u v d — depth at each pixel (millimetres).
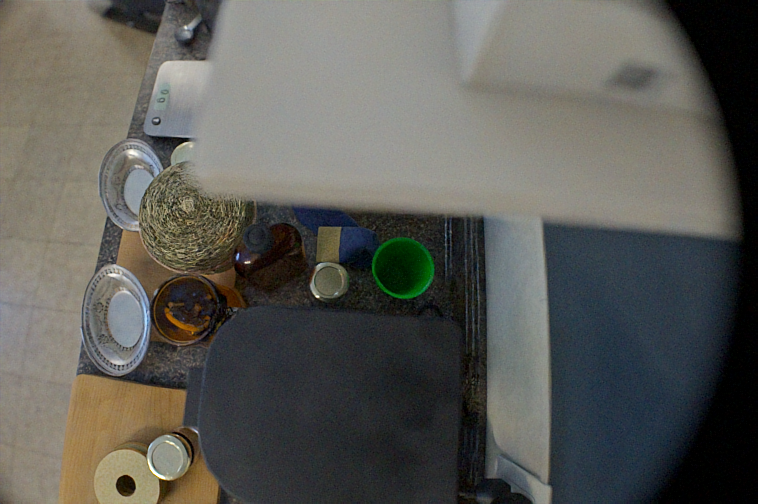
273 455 285
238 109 122
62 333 1478
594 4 85
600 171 115
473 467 454
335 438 288
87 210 1617
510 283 436
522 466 360
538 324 365
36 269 1551
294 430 290
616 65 105
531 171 115
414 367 300
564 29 95
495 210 127
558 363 323
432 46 128
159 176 515
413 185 115
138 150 614
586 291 293
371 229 618
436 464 281
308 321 311
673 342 198
